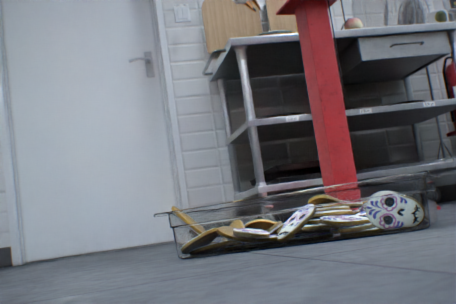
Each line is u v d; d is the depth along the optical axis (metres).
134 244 3.041
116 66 3.169
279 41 2.593
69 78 3.109
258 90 3.193
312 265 0.619
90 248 2.994
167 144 3.157
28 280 1.184
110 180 3.068
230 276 0.628
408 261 0.524
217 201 3.052
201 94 3.126
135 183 3.091
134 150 3.117
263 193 2.501
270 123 2.553
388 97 3.340
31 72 3.075
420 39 2.755
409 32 2.733
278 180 2.603
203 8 3.158
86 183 3.041
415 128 3.249
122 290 0.646
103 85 3.139
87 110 3.101
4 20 3.090
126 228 3.045
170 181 3.129
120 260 1.559
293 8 2.369
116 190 3.066
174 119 3.061
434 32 2.776
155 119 3.165
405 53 2.728
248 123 2.533
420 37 2.757
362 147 3.260
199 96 3.122
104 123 3.108
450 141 3.373
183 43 3.151
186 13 3.165
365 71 2.937
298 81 3.247
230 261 0.875
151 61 3.206
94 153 3.073
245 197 2.750
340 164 2.215
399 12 3.121
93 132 3.089
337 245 0.890
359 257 0.634
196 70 3.141
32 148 3.016
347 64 2.842
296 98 3.229
